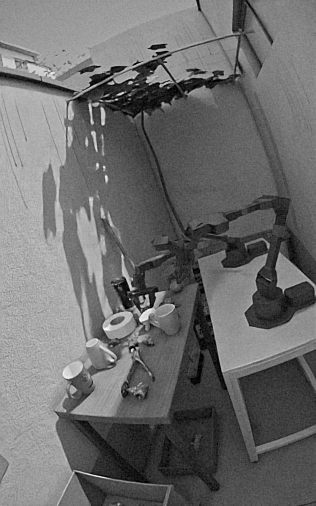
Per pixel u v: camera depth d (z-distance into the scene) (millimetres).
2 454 529
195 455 806
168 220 3039
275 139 1965
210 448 1212
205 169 2836
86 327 1200
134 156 2495
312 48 613
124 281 1364
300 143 1347
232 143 2663
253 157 2671
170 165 2898
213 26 2001
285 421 1193
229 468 1044
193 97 2545
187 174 2899
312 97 873
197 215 3053
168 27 2217
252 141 2605
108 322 1248
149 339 1041
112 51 2452
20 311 853
